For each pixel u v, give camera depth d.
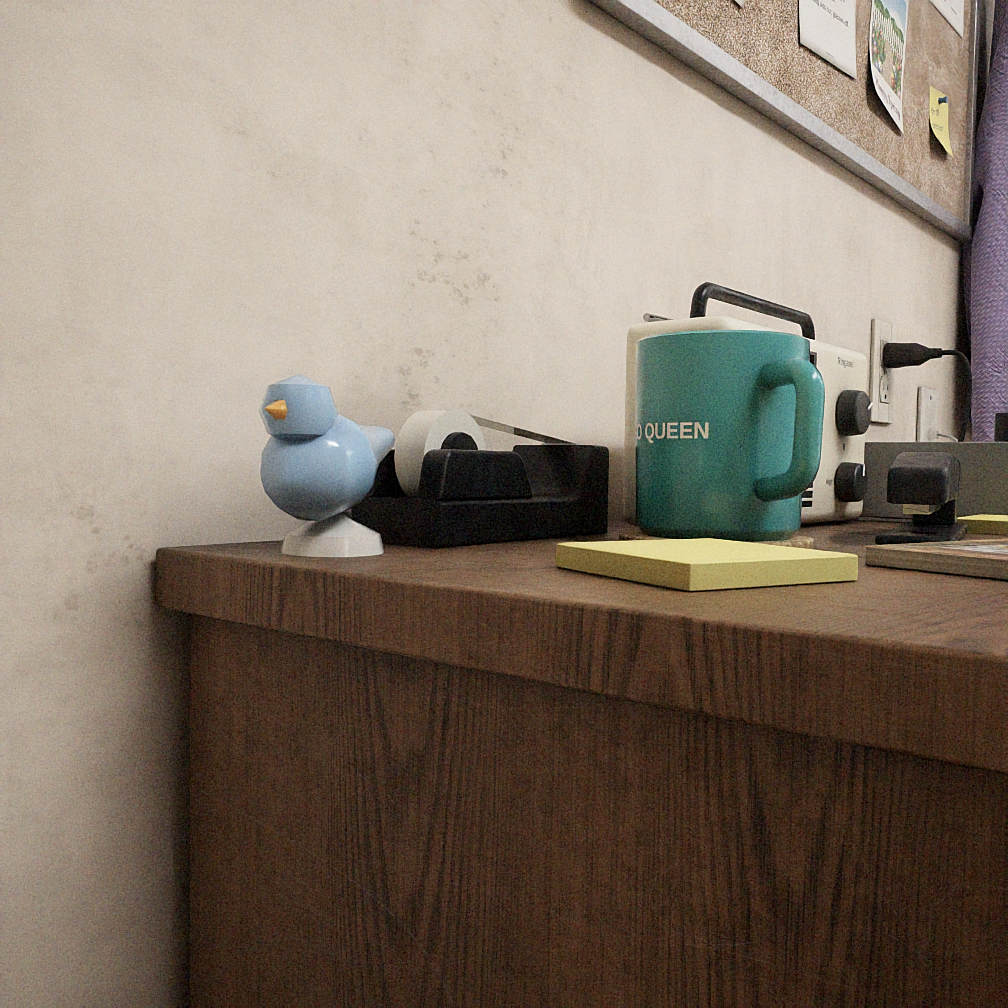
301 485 0.378
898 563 0.384
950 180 1.257
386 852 0.347
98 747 0.412
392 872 0.345
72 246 0.395
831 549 0.474
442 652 0.314
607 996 0.287
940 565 0.369
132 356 0.416
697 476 0.449
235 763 0.405
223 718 0.410
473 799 0.320
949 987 0.225
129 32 0.409
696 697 0.255
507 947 0.312
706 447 0.446
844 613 0.264
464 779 0.322
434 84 0.549
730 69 0.778
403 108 0.531
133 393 0.417
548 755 0.299
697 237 0.782
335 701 0.363
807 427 0.413
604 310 0.686
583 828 0.291
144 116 0.416
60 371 0.393
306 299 0.486
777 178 0.890
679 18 0.728
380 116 0.519
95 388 0.404
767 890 0.254
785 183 0.903
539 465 0.561
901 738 0.222
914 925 0.230
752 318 0.862
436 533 0.441
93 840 0.412
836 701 0.231
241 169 0.454
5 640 0.381
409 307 0.541
